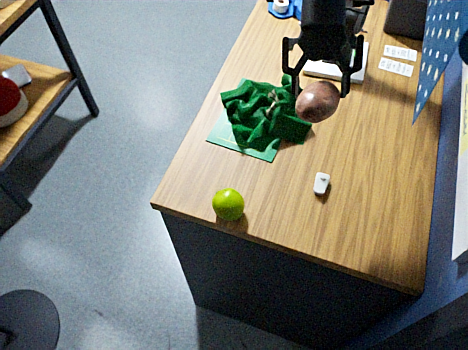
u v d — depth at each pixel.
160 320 1.593
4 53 2.507
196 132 0.976
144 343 1.547
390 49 1.128
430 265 0.764
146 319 1.596
